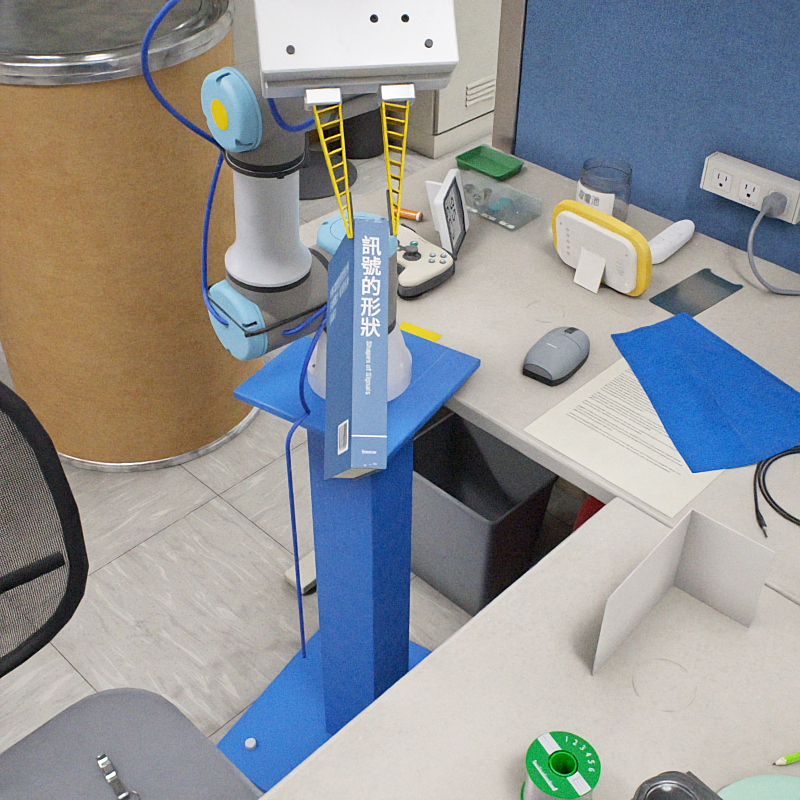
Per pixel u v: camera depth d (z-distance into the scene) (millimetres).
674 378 1335
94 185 1840
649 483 1187
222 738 1743
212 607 1973
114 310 2005
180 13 1889
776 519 1147
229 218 2076
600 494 1192
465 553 1857
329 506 1396
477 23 3284
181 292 2046
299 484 2237
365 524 1375
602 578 1076
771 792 871
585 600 1053
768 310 1466
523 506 1786
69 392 2137
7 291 2030
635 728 939
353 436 706
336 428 771
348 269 746
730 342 1405
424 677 978
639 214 1674
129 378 2111
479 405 1291
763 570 980
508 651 1003
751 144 1534
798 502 1169
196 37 1797
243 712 1797
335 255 810
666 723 944
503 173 1737
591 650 1005
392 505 1402
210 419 2272
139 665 1868
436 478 2007
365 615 1494
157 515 2158
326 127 730
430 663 990
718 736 935
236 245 1071
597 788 893
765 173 1521
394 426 1221
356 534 1398
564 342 1333
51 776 1197
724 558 1005
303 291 1097
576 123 1740
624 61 1621
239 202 1026
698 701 963
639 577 960
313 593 2004
